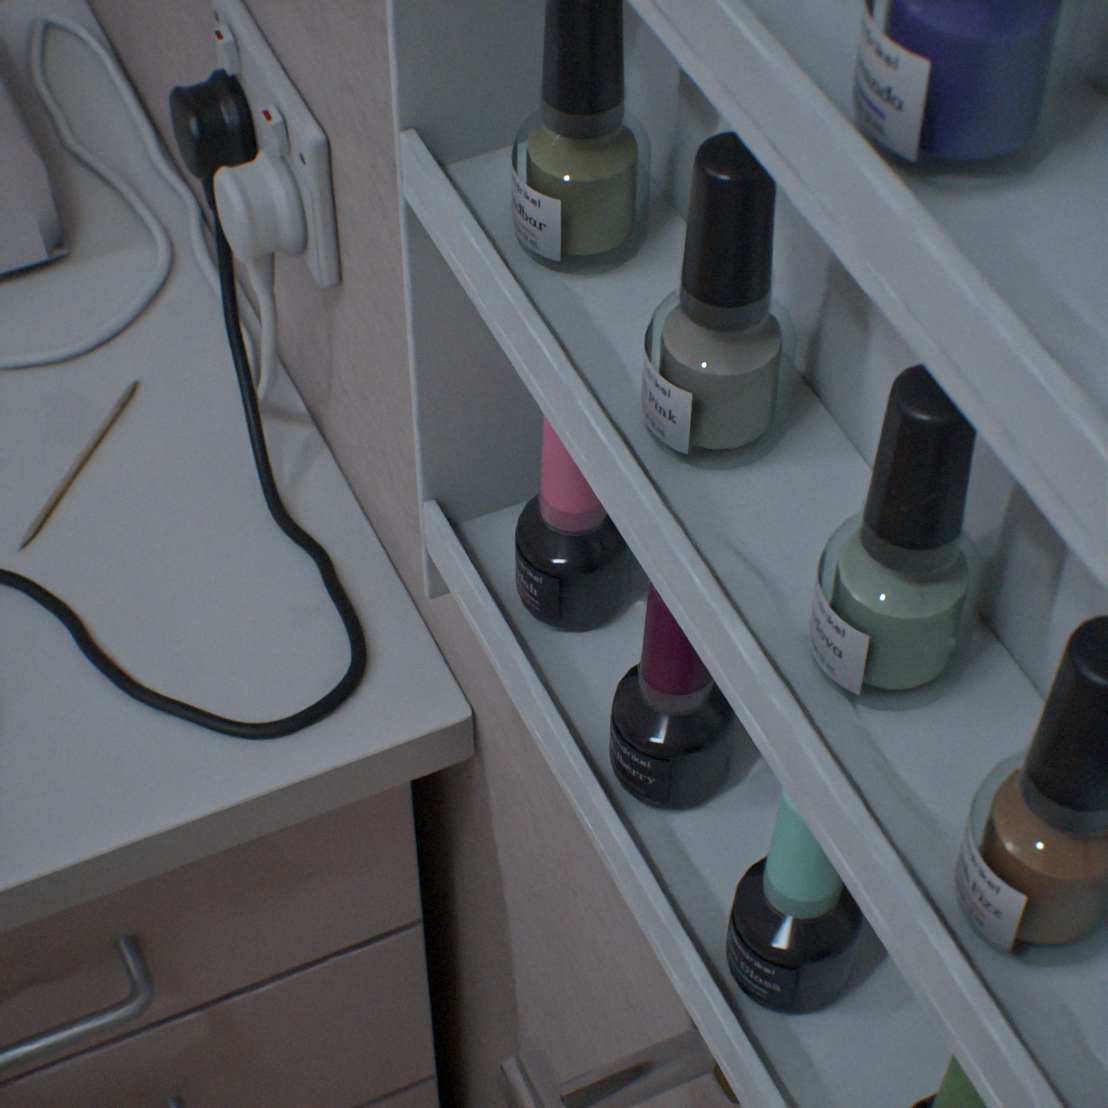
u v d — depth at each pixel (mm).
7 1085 1001
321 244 856
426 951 1215
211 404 1018
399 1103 1181
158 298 1064
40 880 858
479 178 525
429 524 616
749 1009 531
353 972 1060
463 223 494
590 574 584
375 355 865
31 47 1182
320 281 871
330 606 943
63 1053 1000
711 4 335
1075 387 281
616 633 604
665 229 514
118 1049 1018
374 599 945
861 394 460
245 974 1019
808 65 345
